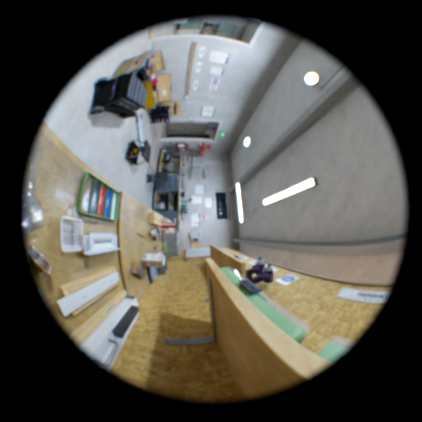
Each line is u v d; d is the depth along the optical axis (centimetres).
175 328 26.9
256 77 140.1
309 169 137.4
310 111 85.4
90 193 20.1
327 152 97.9
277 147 187.4
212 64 112.5
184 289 62.8
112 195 31.9
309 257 136.7
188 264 122.9
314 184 109.4
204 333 25.6
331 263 94.3
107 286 19.9
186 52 71.6
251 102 223.8
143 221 67.8
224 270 31.3
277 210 223.7
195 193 419.8
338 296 21.0
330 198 105.9
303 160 146.0
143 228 67.0
